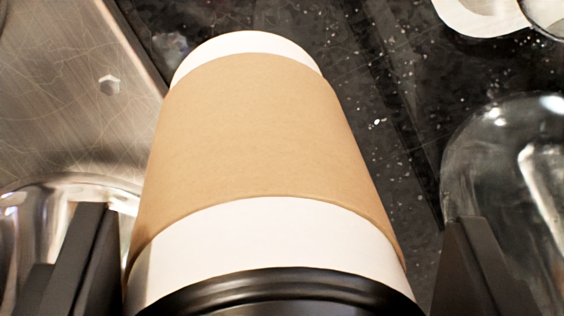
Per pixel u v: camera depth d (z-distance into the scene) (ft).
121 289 0.518
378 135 1.588
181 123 0.594
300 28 1.445
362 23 1.441
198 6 1.417
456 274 0.475
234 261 0.456
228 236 0.474
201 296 0.443
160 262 0.488
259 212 0.488
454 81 1.516
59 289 0.404
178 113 0.611
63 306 0.392
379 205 0.560
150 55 1.474
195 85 0.627
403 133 1.586
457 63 1.492
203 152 0.546
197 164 0.537
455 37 1.460
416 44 1.468
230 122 0.565
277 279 0.441
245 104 0.581
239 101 0.585
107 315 0.466
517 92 1.532
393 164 1.632
